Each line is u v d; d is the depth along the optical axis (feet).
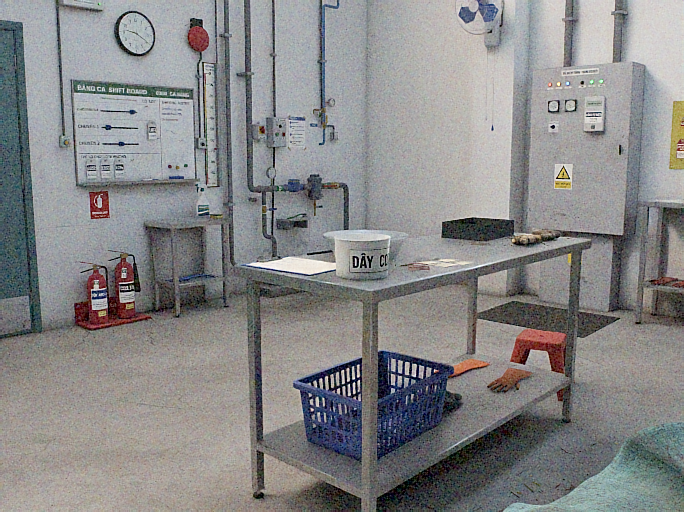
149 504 7.553
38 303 14.871
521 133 18.336
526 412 10.278
